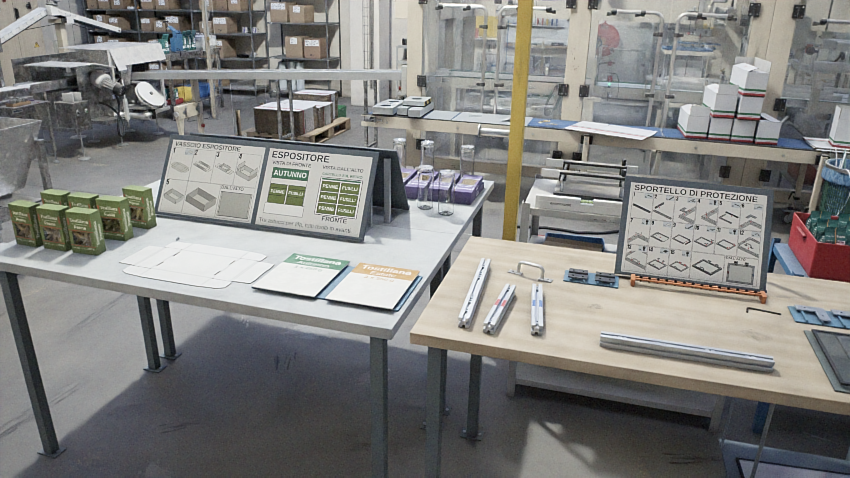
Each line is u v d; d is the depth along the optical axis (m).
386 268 2.029
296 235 2.326
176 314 3.495
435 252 2.202
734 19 4.779
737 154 4.682
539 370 2.872
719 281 1.965
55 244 2.145
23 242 2.184
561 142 5.513
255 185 2.410
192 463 2.399
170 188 2.500
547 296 1.900
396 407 2.760
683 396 2.698
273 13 9.937
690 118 4.726
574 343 1.647
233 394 2.820
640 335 1.691
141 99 6.911
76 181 5.827
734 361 1.555
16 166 3.835
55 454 2.409
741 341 1.668
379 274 1.985
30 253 2.122
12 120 3.946
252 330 3.352
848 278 2.326
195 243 2.235
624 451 2.513
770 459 2.007
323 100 7.817
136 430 2.569
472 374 2.472
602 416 2.723
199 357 3.095
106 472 2.337
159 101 7.067
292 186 2.372
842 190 4.215
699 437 2.597
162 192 2.505
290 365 3.049
